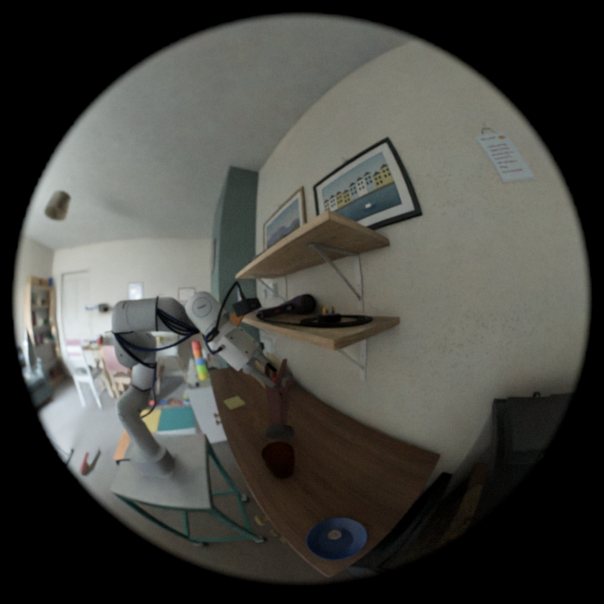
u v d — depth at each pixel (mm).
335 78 299
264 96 436
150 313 243
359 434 392
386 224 377
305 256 494
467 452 136
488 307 188
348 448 339
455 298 256
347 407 526
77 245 850
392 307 397
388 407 387
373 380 442
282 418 248
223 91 318
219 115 507
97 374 794
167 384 1798
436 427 247
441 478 137
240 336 344
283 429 214
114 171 447
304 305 604
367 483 196
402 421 339
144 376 305
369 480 204
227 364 1075
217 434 966
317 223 275
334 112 434
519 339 115
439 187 239
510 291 141
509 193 90
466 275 231
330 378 605
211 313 303
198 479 207
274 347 1026
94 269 1231
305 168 663
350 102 345
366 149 365
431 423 263
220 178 1214
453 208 227
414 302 344
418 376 324
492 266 175
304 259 532
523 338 106
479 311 207
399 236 361
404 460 233
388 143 297
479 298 207
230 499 405
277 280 938
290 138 768
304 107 558
